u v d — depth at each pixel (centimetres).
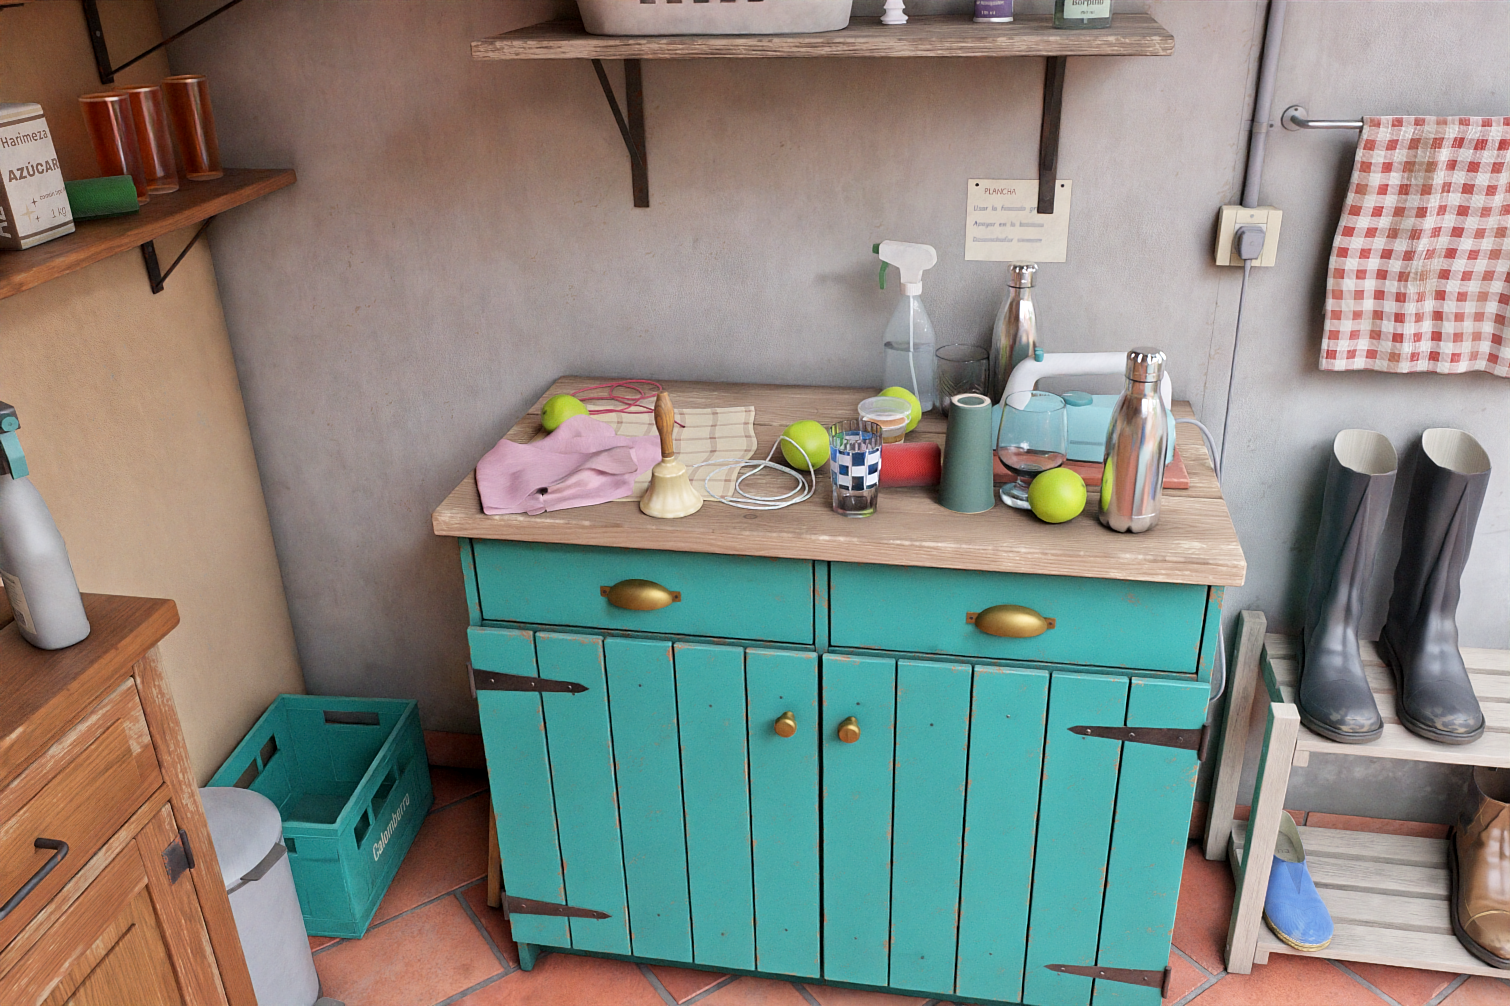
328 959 207.2
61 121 177.3
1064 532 153.3
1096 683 158.9
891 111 182.7
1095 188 182.2
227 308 216.8
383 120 197.1
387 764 219.9
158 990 140.9
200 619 215.6
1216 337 188.4
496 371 212.7
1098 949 177.8
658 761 177.2
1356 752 178.6
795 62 182.2
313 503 231.3
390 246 206.2
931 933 181.9
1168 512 157.6
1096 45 144.6
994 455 171.5
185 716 213.0
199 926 146.7
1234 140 176.1
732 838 180.9
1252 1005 193.9
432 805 242.1
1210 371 190.8
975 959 182.5
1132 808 166.1
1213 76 173.0
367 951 208.6
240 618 227.4
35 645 127.0
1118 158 179.9
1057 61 159.3
